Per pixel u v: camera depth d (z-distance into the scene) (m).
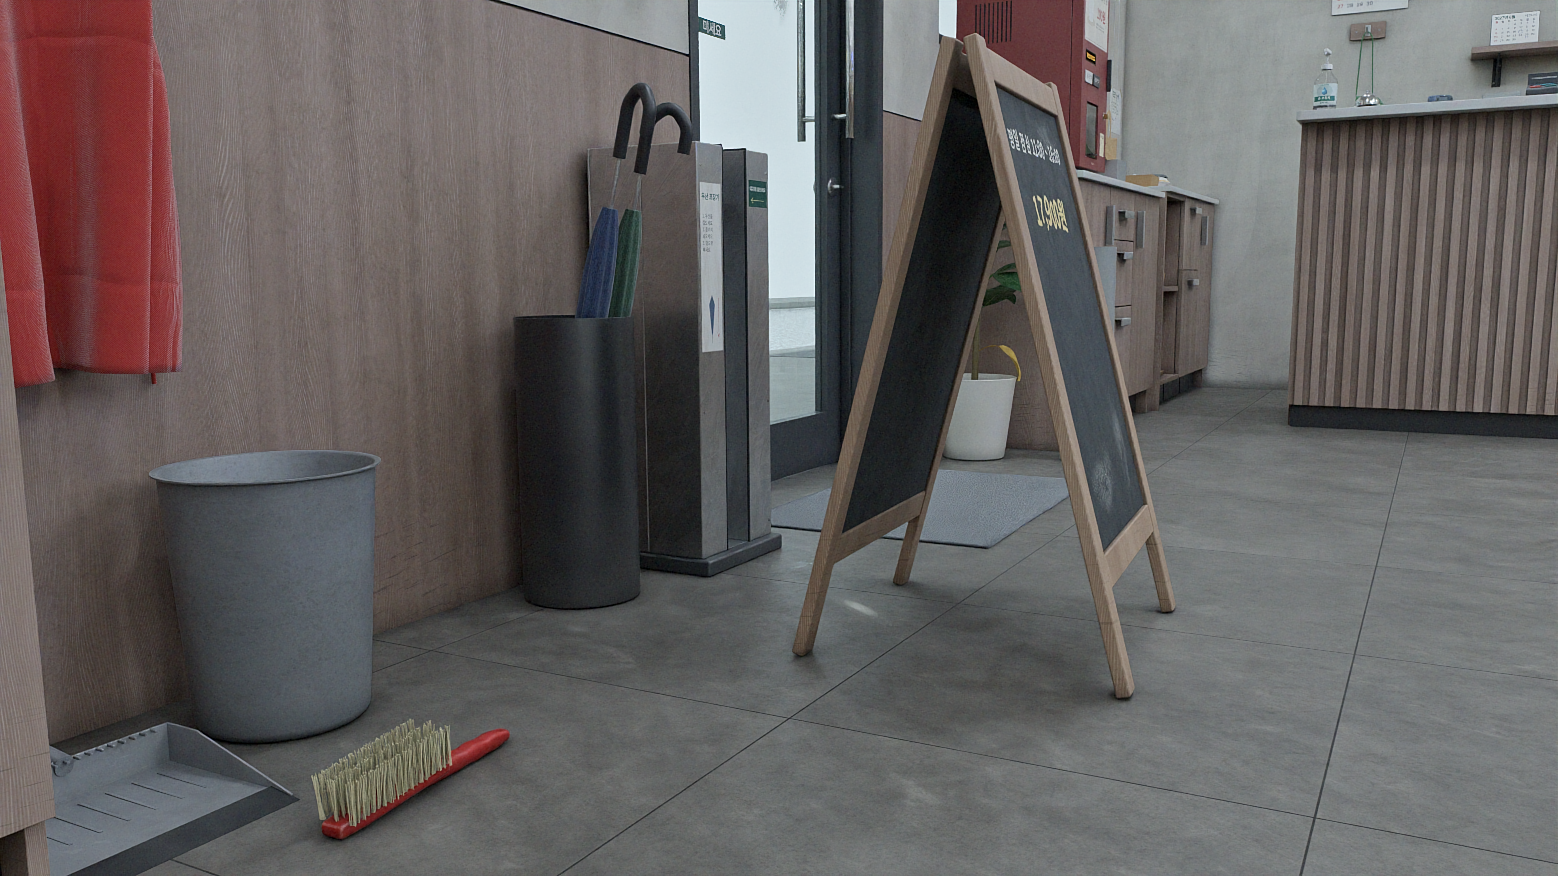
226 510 1.370
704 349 2.188
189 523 1.383
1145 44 5.767
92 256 1.363
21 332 1.291
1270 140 5.560
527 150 2.119
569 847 1.172
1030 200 1.650
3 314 0.953
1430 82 5.228
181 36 1.535
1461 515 2.728
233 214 1.616
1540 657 1.724
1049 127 1.874
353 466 1.589
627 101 1.882
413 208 1.895
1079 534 1.559
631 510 2.048
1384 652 1.752
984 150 1.817
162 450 1.547
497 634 1.875
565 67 2.196
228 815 1.237
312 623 1.429
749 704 1.560
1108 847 1.163
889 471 1.879
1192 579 2.177
